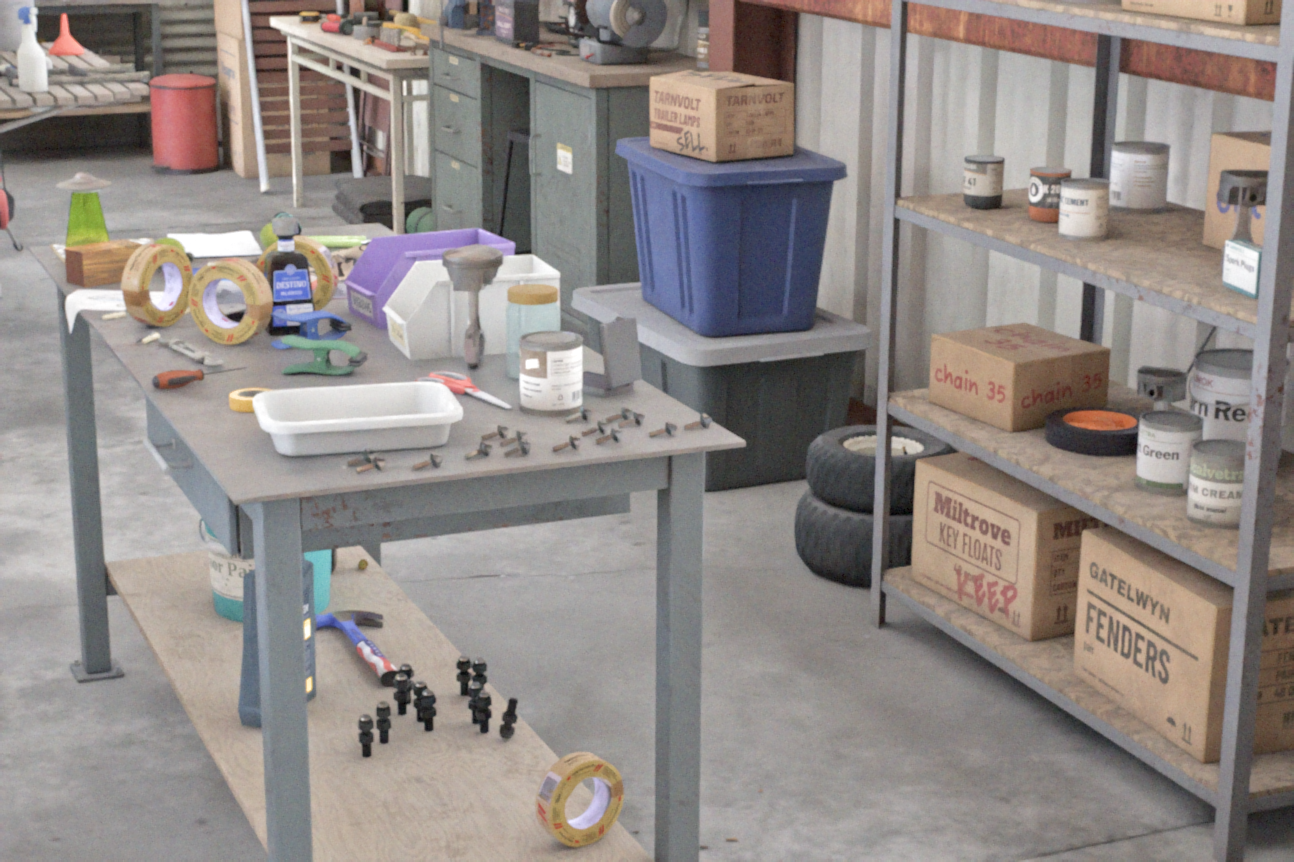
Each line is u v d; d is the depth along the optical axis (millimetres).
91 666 4352
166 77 10162
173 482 5609
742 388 5502
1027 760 4010
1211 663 3658
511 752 3496
